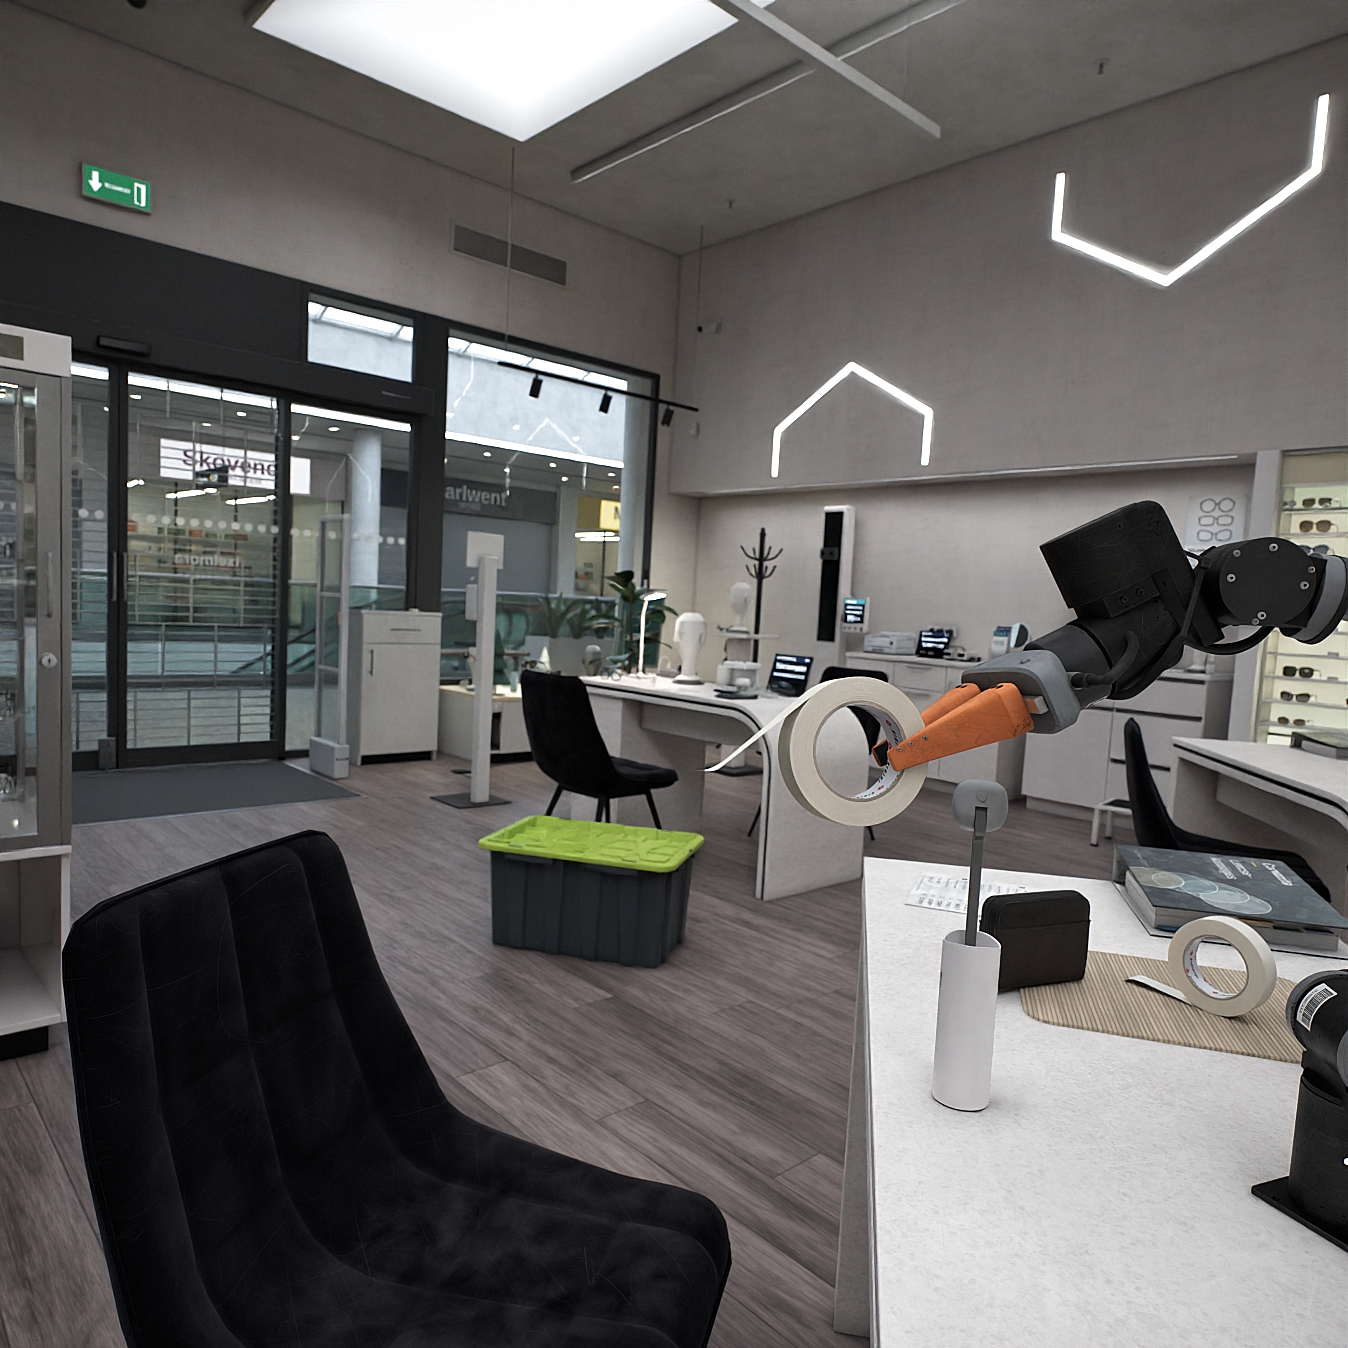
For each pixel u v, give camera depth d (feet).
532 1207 3.554
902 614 22.916
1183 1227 2.068
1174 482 18.386
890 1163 2.250
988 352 19.842
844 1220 4.991
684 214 23.666
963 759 20.149
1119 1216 2.095
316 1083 3.504
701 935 10.960
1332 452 15.569
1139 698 17.549
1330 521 15.658
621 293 25.326
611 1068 7.747
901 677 21.231
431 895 11.874
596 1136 6.758
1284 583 1.977
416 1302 3.114
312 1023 3.559
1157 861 4.553
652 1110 7.142
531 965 9.806
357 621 19.969
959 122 18.561
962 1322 1.755
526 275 23.347
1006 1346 1.703
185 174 18.256
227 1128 3.080
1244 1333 1.765
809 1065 7.977
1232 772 9.755
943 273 20.572
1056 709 1.899
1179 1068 2.815
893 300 21.506
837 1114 7.225
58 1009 7.605
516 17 15.626
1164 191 17.272
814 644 24.893
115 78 17.356
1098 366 18.195
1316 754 10.450
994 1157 2.298
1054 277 18.788
